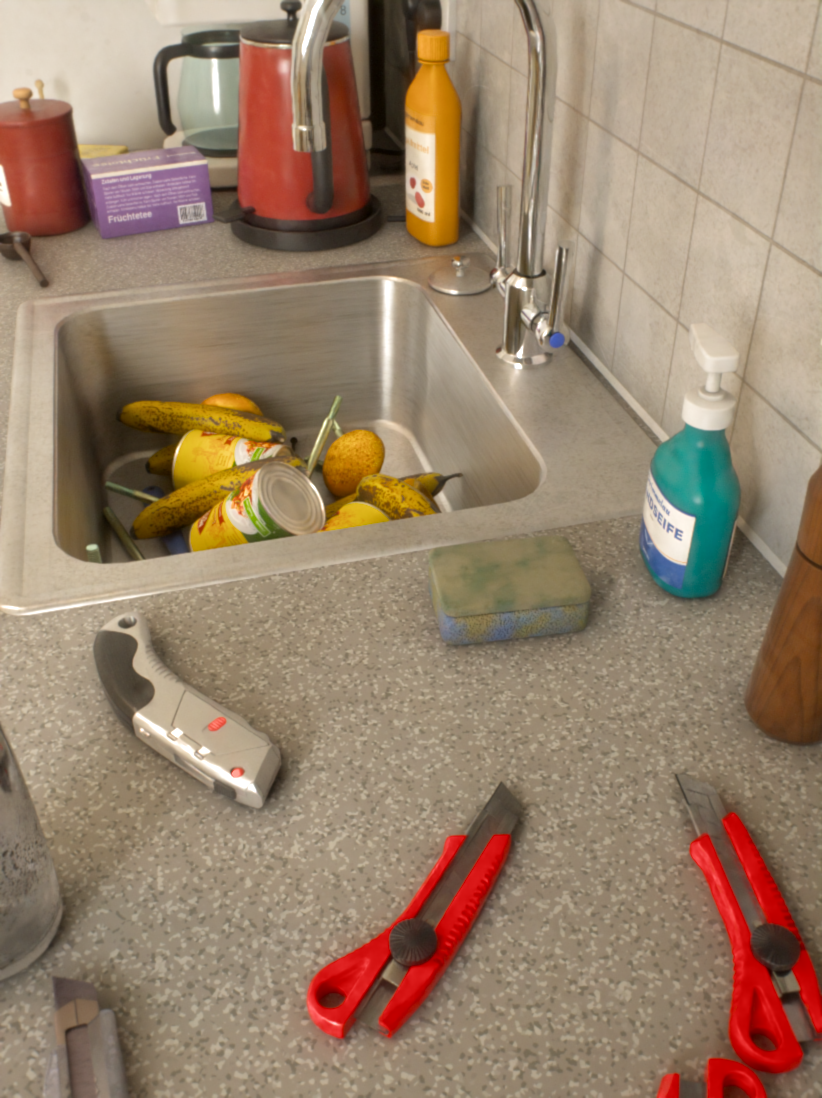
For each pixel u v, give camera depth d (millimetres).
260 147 1151
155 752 590
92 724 607
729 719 610
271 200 1174
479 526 757
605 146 881
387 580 714
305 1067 447
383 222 1268
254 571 716
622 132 847
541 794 566
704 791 560
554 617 659
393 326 1155
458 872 519
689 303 787
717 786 570
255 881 522
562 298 866
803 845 539
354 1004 458
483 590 655
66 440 918
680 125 758
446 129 1123
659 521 684
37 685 632
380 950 479
